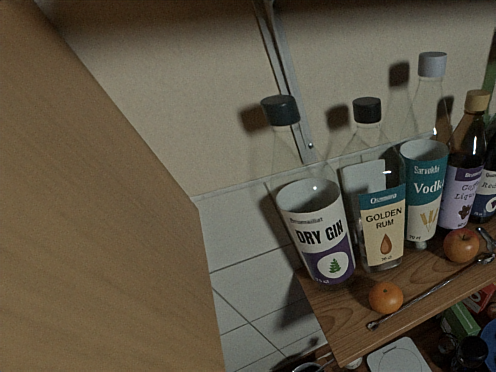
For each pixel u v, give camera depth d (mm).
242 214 332
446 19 297
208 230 324
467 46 332
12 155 94
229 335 481
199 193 290
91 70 194
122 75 204
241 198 317
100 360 89
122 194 155
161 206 202
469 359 542
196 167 272
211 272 368
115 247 125
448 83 355
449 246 417
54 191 105
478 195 465
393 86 319
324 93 285
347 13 248
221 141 267
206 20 206
